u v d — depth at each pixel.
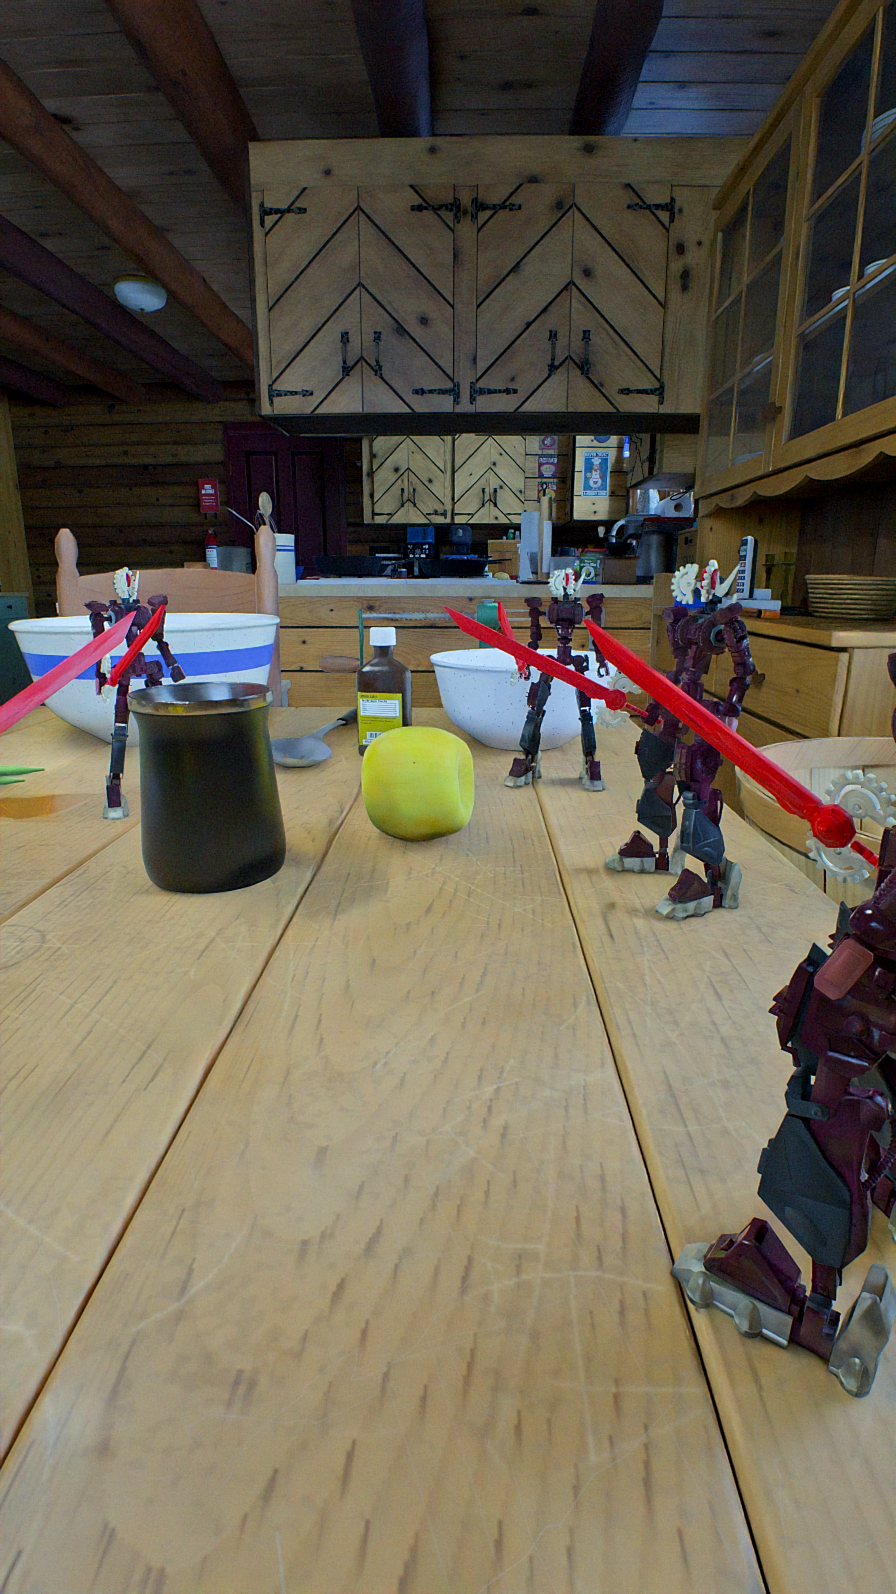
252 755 0.408
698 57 2.021
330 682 2.602
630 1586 0.123
